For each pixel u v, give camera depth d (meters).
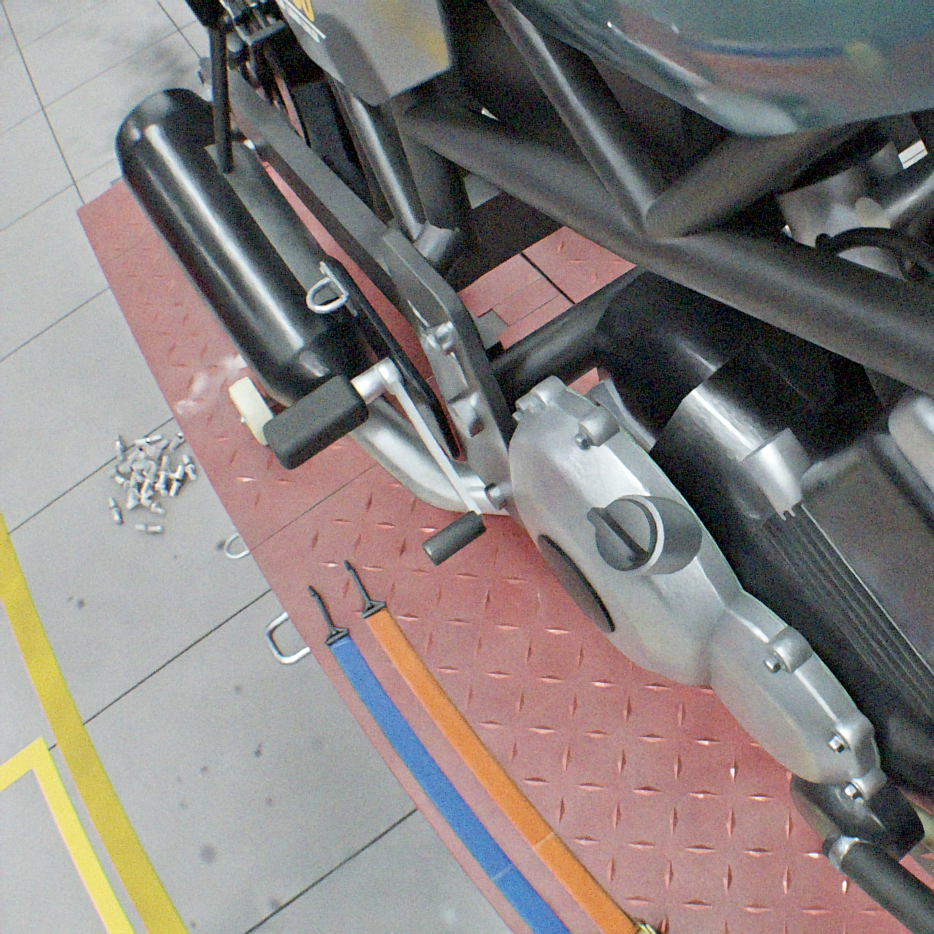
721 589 0.506
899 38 0.179
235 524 1.036
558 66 0.342
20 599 1.479
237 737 1.369
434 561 0.649
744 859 0.843
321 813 1.309
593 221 0.374
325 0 0.467
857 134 0.384
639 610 0.514
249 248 0.773
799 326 0.308
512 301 1.235
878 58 0.187
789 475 0.449
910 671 0.445
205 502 1.618
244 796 1.314
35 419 1.714
